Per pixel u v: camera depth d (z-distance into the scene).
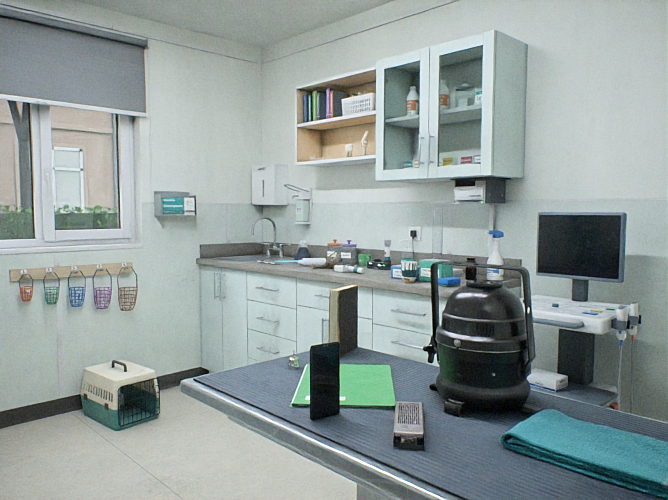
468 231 2.994
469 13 2.922
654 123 2.314
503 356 1.137
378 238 3.471
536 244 2.474
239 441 2.964
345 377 1.393
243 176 4.202
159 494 2.409
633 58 2.360
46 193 3.308
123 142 3.617
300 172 3.988
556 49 2.597
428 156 2.725
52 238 3.345
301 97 3.641
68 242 3.432
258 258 4.084
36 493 2.416
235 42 4.087
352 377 1.393
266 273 3.381
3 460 2.735
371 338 2.768
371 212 3.503
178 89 3.789
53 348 3.314
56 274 3.243
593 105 2.489
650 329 2.365
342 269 3.051
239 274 3.596
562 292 2.635
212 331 3.879
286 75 4.047
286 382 1.378
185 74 3.819
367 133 3.361
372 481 0.930
